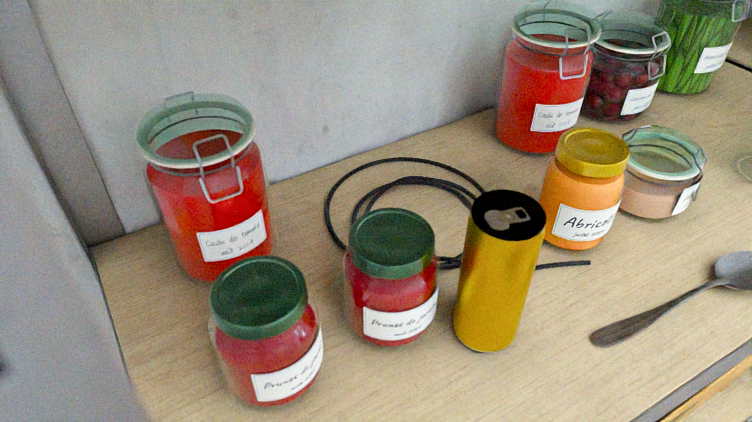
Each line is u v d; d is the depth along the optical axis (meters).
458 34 0.649
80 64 0.458
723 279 0.496
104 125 0.497
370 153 0.659
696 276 0.515
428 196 0.600
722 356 0.452
